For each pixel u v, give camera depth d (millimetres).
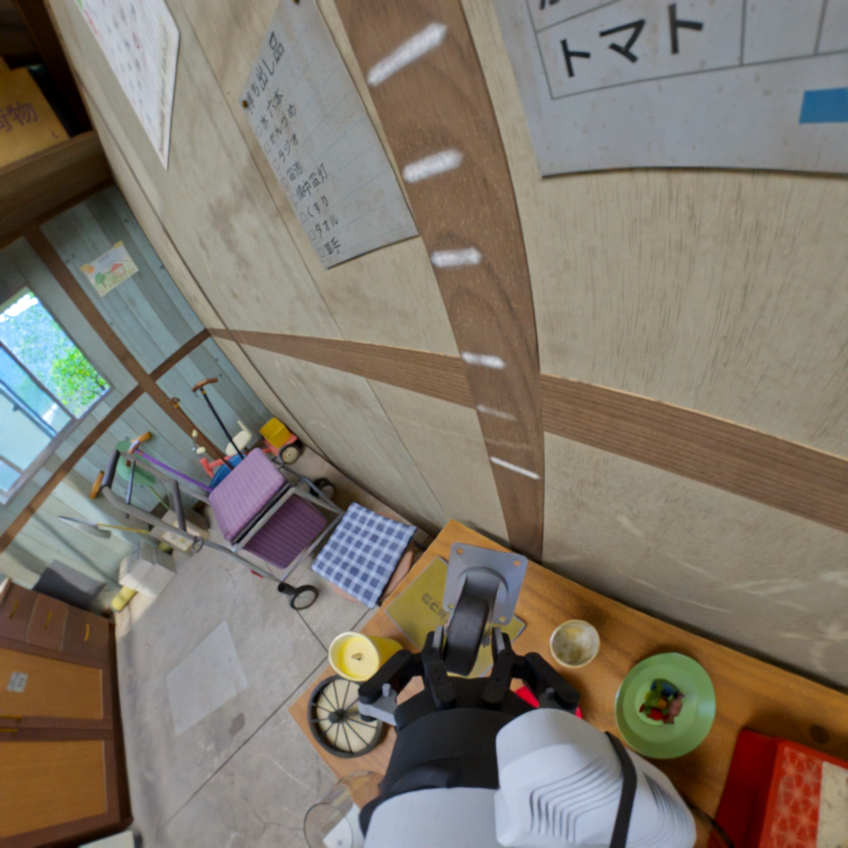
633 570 319
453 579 285
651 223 93
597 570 392
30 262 585
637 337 138
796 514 111
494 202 133
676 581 267
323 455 1543
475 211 143
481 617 203
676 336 121
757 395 103
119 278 979
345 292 289
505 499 410
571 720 52
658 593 317
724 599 221
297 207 224
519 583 261
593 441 217
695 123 52
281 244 293
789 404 90
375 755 280
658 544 247
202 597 1170
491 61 73
